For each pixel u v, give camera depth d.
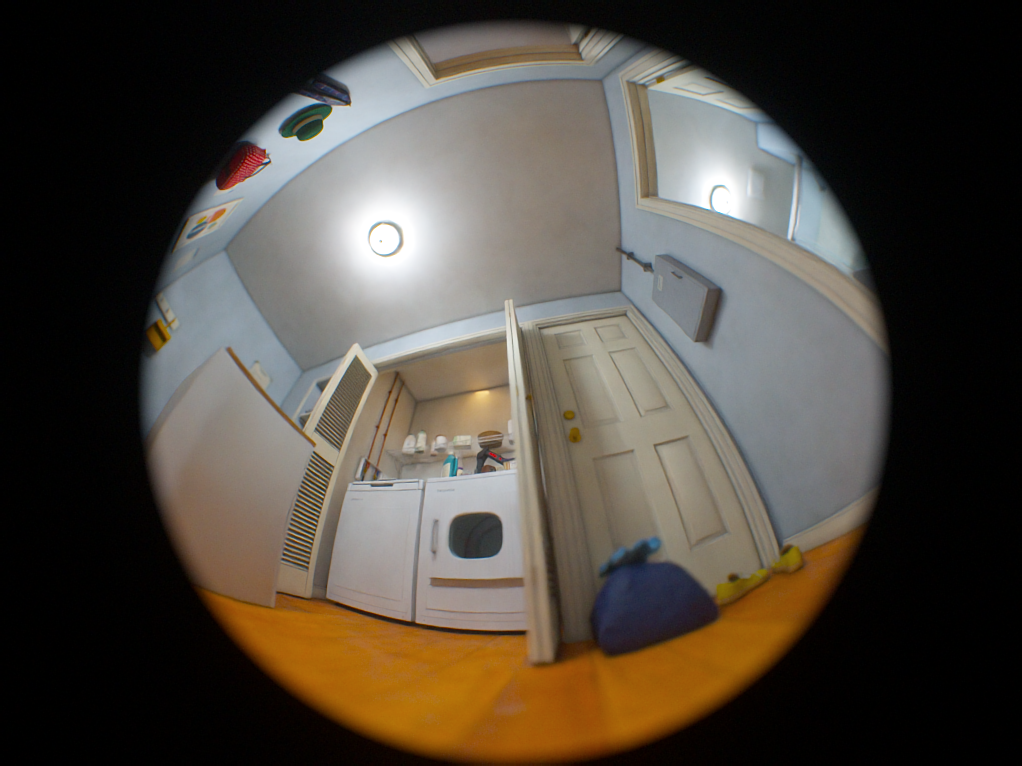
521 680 0.311
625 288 2.069
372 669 0.269
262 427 0.634
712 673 0.137
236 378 0.527
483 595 0.937
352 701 0.122
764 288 0.607
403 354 2.115
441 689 0.247
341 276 1.832
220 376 0.454
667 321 1.497
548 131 1.149
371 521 1.293
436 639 0.662
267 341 1.984
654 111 0.897
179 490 0.225
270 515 0.572
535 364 1.633
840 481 0.309
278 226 1.288
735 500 0.797
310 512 1.134
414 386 2.941
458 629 0.907
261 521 0.520
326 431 1.416
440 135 1.118
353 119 0.712
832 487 0.342
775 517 0.625
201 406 0.367
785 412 0.612
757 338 0.723
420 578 1.027
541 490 1.036
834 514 0.302
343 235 1.561
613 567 0.674
